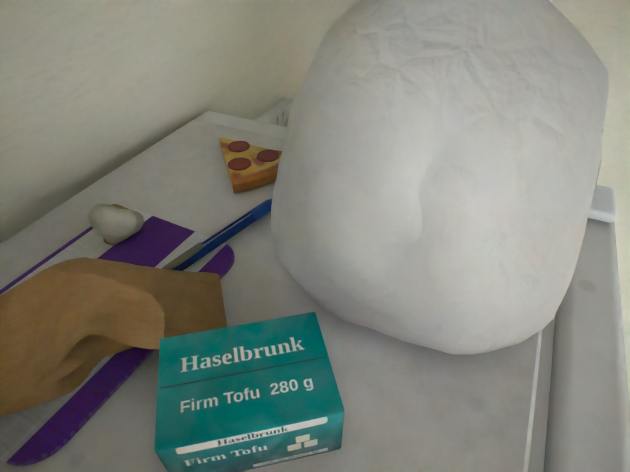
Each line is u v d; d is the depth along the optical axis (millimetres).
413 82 218
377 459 264
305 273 312
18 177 475
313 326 280
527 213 232
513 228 231
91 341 293
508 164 220
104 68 534
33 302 310
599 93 243
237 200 477
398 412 287
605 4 964
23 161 475
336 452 267
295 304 361
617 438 274
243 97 831
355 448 269
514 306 249
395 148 222
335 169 249
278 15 858
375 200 234
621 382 306
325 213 256
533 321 272
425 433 276
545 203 234
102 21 513
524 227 233
